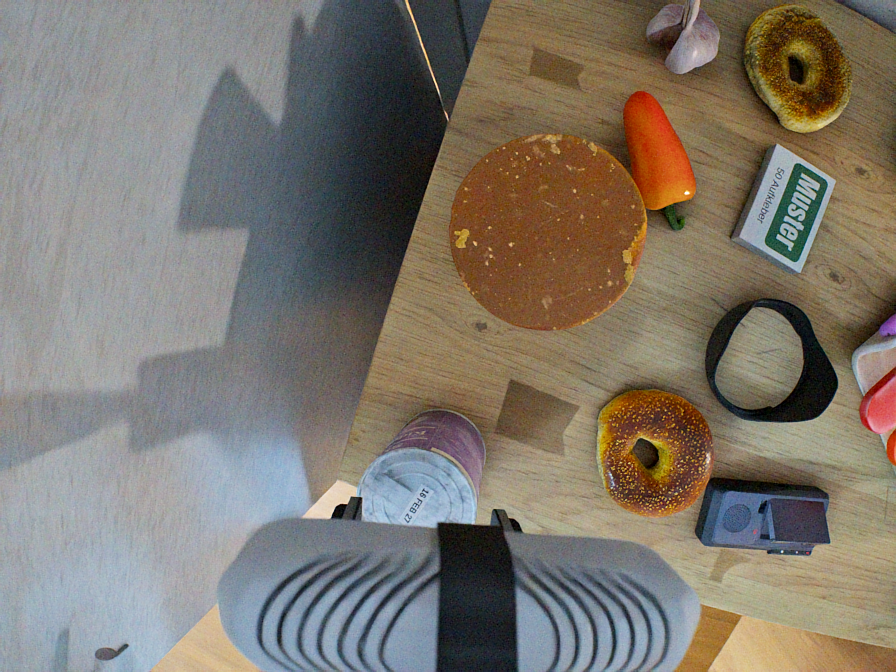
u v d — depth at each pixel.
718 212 0.329
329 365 0.781
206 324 0.406
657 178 0.296
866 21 0.284
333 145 0.538
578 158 0.248
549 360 0.362
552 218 0.253
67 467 0.277
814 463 0.332
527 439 0.370
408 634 0.069
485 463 0.377
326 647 0.070
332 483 1.032
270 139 0.408
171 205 0.314
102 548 0.329
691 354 0.343
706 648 1.201
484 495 0.380
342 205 0.626
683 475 0.323
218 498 0.517
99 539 0.324
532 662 0.071
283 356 0.592
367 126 0.615
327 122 0.503
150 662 0.432
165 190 0.302
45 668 0.273
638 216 0.245
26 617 0.252
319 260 0.611
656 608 0.075
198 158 0.324
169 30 0.248
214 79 0.307
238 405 0.509
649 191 0.304
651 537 0.361
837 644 0.746
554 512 0.372
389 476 0.279
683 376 0.345
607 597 0.072
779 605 0.346
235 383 0.489
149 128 0.267
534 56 0.340
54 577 0.278
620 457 0.336
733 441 0.343
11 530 0.235
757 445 0.340
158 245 0.314
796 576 0.342
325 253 0.623
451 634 0.066
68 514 0.285
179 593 0.472
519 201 0.255
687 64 0.295
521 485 0.374
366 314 0.904
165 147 0.287
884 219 0.303
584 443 0.363
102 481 0.317
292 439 0.709
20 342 0.220
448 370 0.375
